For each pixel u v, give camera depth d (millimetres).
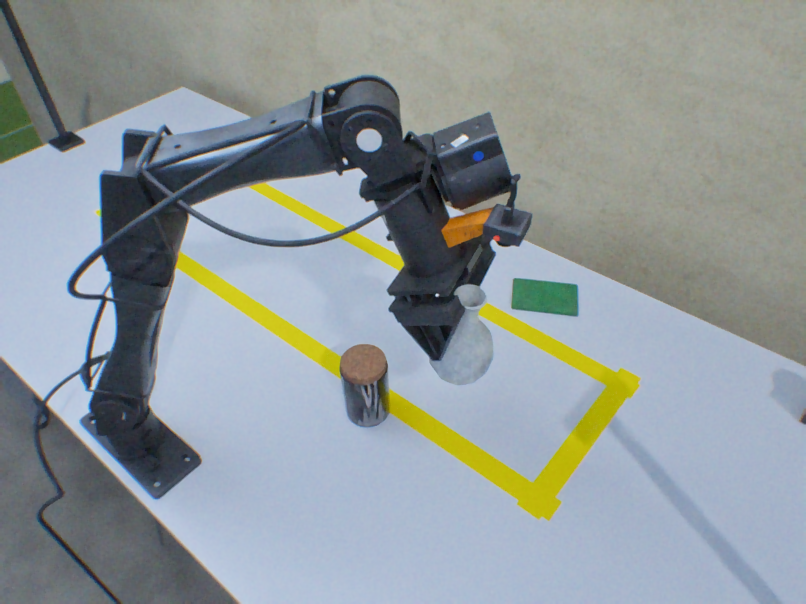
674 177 979
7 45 2363
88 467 1650
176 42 1637
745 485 787
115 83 1986
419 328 651
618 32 906
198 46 1585
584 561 721
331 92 1369
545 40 984
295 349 969
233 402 897
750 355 943
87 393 913
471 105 1148
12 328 1013
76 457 1673
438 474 806
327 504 779
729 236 978
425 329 646
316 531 754
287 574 717
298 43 1345
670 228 1035
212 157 520
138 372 700
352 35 1234
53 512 1559
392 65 1213
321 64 1338
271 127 494
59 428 1742
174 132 1478
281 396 903
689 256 1043
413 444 840
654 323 995
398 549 736
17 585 1429
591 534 745
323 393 905
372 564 723
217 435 856
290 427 864
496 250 1136
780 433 842
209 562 728
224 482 804
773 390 895
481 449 832
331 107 537
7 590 1421
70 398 907
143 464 813
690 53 861
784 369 922
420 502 779
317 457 828
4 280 1100
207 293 1066
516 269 1097
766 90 828
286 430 860
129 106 2017
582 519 758
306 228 1195
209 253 1145
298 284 1079
